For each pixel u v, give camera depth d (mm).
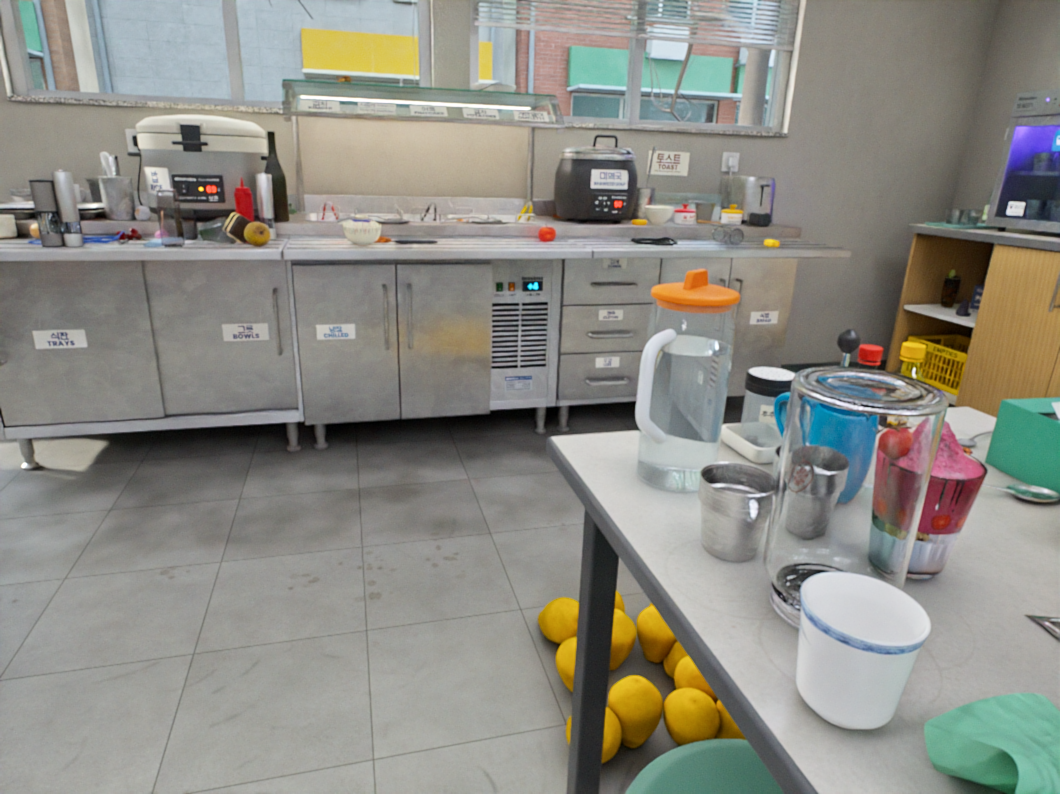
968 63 3464
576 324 2794
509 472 2594
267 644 1640
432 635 1689
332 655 1610
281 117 2764
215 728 1395
